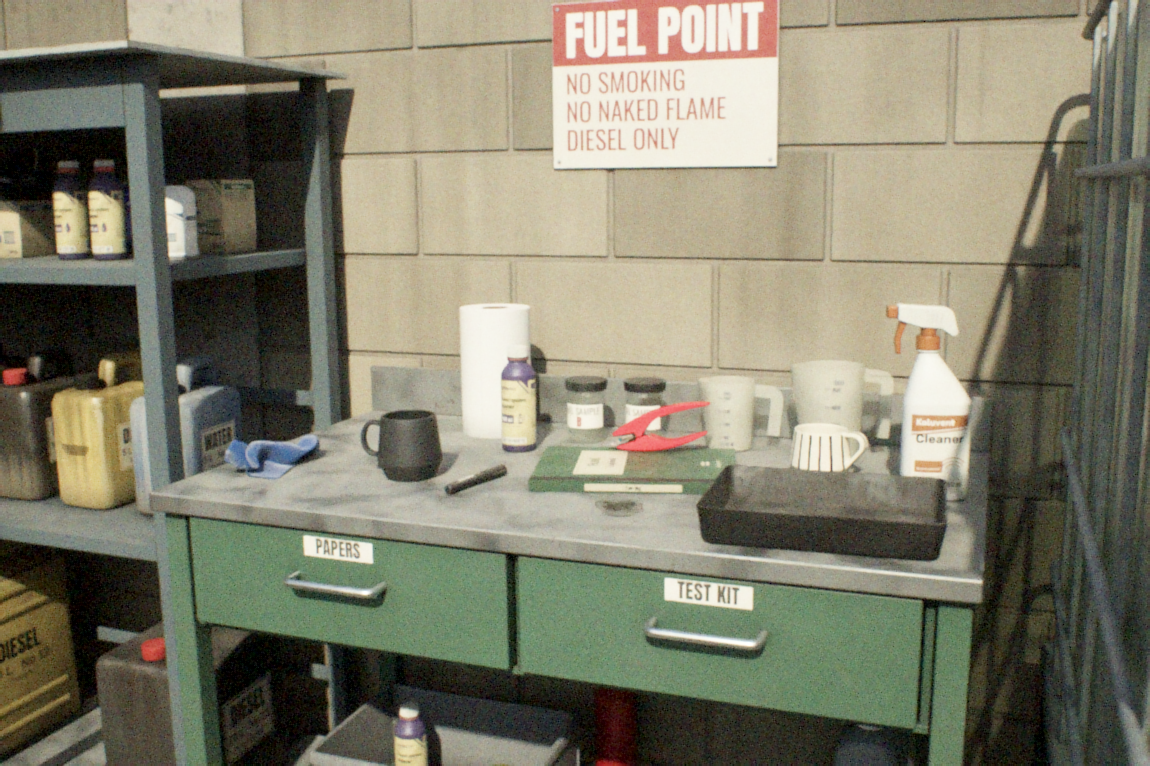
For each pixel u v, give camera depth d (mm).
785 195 1977
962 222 1882
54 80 1769
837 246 1961
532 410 1885
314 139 2169
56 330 2610
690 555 1376
